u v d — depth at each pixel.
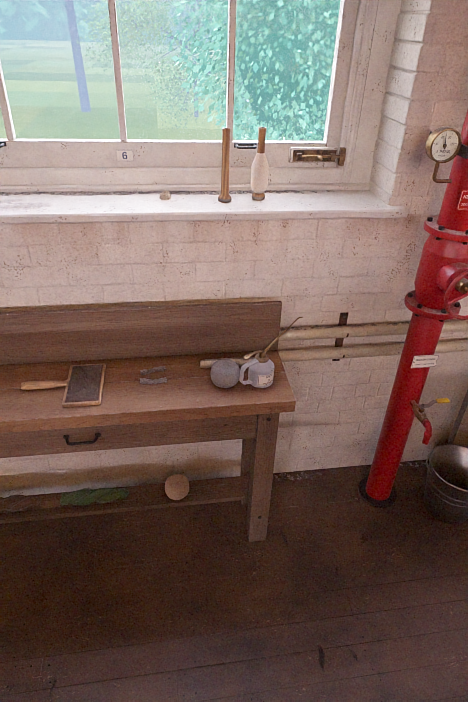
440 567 2.000
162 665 1.663
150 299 1.762
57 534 2.063
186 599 1.854
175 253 1.679
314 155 1.755
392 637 1.765
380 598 1.884
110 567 1.949
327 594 1.889
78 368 1.677
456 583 1.946
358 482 2.354
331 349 1.943
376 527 2.147
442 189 1.692
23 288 1.668
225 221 1.642
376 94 1.678
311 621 1.802
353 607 1.851
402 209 1.668
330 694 1.609
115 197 1.663
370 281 1.856
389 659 1.704
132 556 1.992
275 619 1.804
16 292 1.673
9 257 1.602
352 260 1.794
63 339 1.682
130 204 1.609
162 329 1.718
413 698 1.608
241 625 1.781
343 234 1.731
